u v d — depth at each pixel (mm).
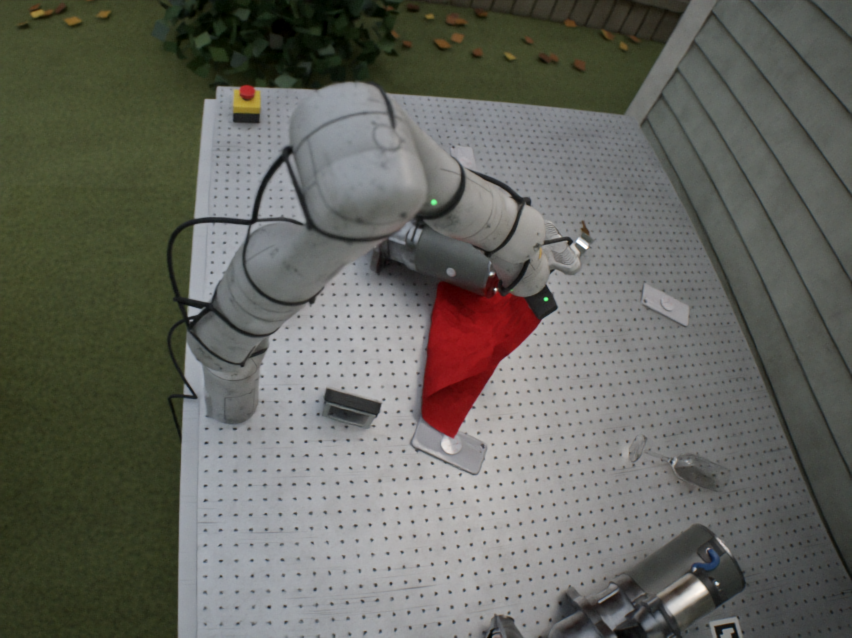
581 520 937
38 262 2183
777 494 978
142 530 1654
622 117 1664
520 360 1127
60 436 1795
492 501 951
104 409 1873
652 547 909
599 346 1164
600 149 1554
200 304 659
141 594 1537
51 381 1905
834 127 1204
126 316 2091
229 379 837
